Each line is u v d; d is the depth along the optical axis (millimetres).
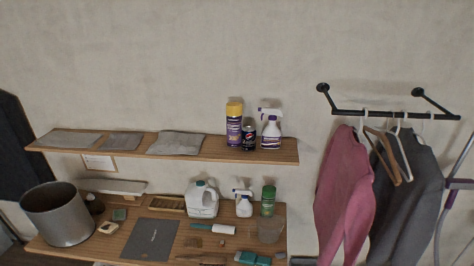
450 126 1213
